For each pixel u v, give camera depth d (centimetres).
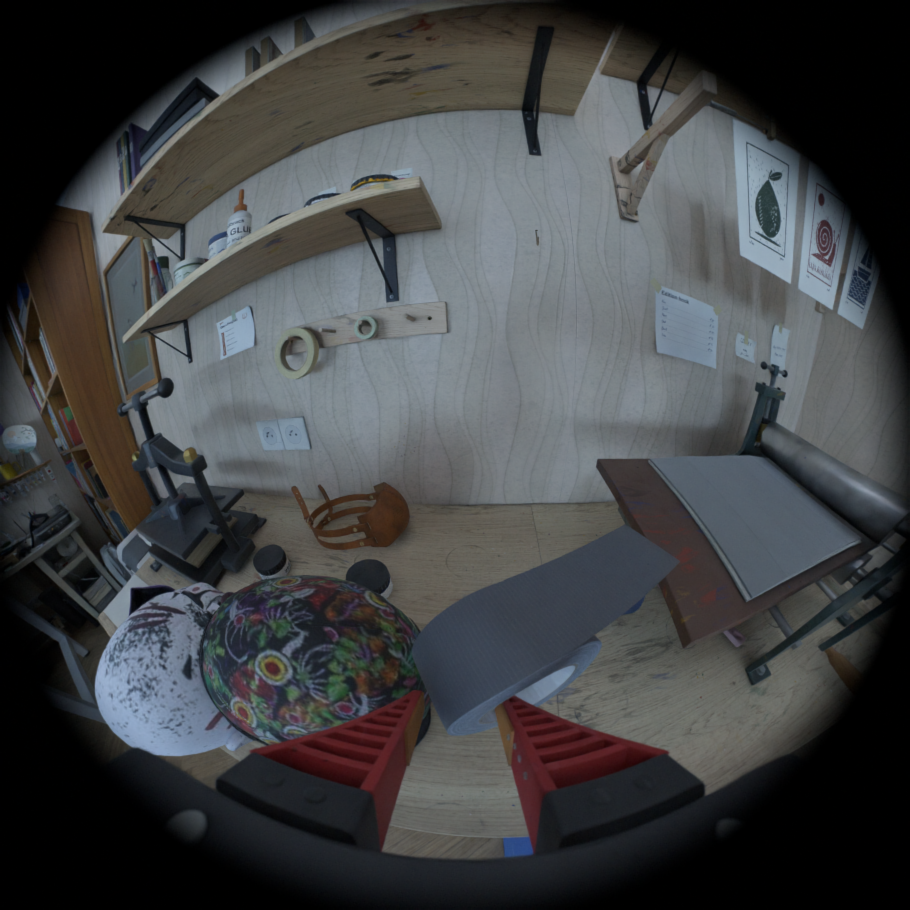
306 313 48.4
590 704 23.2
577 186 30.5
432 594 44.2
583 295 42.3
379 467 64.3
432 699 9.0
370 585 41.4
